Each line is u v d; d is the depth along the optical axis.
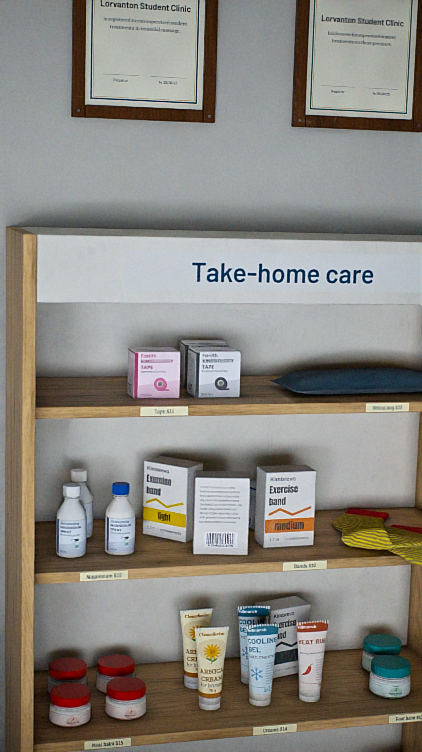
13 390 1.917
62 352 2.086
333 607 2.290
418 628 2.286
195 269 1.801
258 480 2.019
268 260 1.827
